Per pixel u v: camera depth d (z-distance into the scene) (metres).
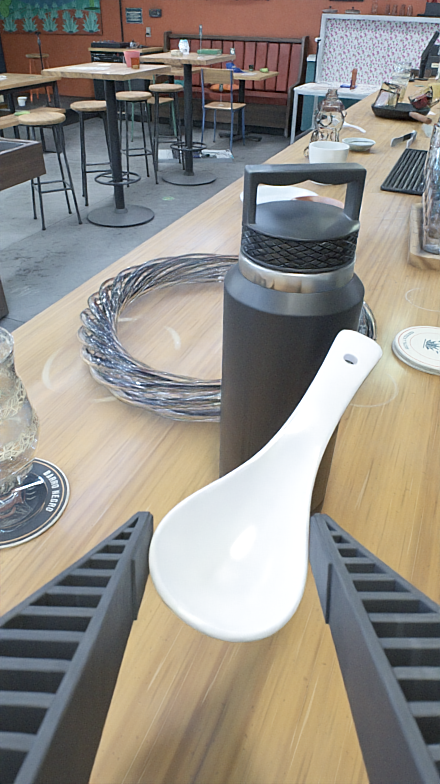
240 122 6.543
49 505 0.439
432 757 0.071
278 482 0.180
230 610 0.155
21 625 0.107
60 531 0.421
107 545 0.140
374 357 0.205
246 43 6.852
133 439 0.510
